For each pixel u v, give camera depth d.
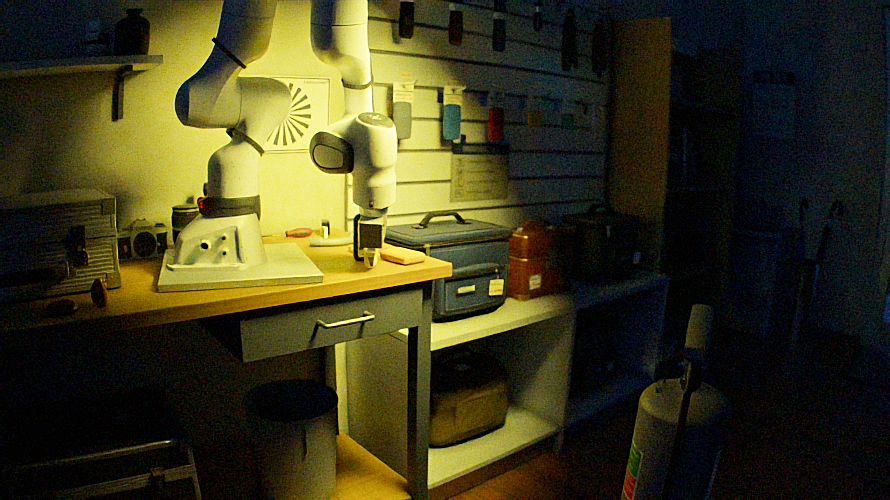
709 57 2.847
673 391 1.109
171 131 1.380
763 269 3.503
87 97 1.211
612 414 2.300
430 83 1.854
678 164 2.535
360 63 1.121
